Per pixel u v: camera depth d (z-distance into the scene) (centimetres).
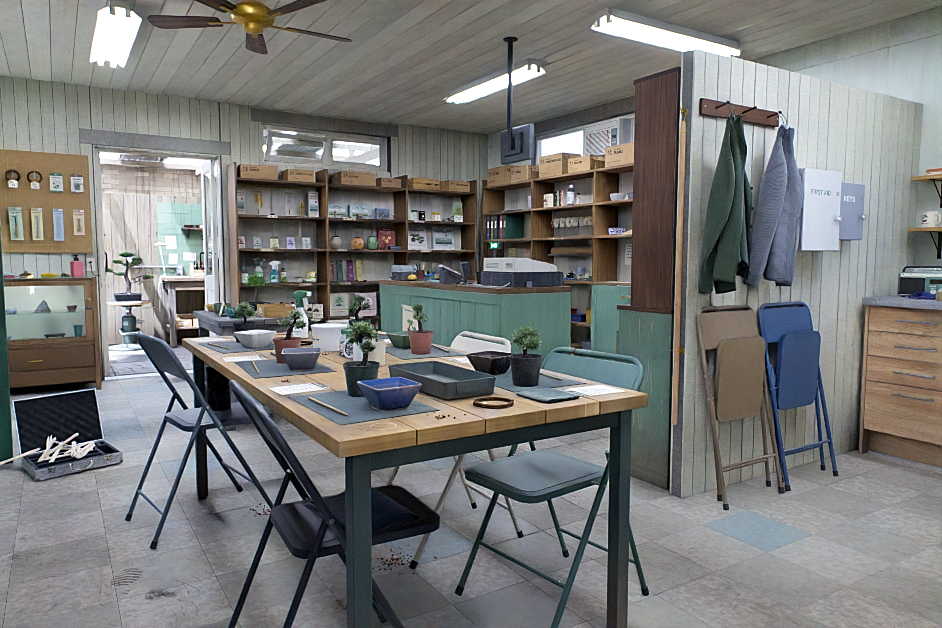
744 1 384.1
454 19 412.9
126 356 745.7
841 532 273.2
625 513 185.1
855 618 208.5
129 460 366.9
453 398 174.7
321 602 216.8
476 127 757.0
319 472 346.6
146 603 216.4
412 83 565.4
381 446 140.9
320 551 155.0
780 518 287.3
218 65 514.5
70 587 227.0
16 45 469.3
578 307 669.5
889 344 366.3
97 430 381.8
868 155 374.4
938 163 396.7
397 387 158.5
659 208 316.9
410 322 545.2
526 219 737.2
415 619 206.7
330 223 700.5
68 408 375.0
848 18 412.1
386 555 250.7
